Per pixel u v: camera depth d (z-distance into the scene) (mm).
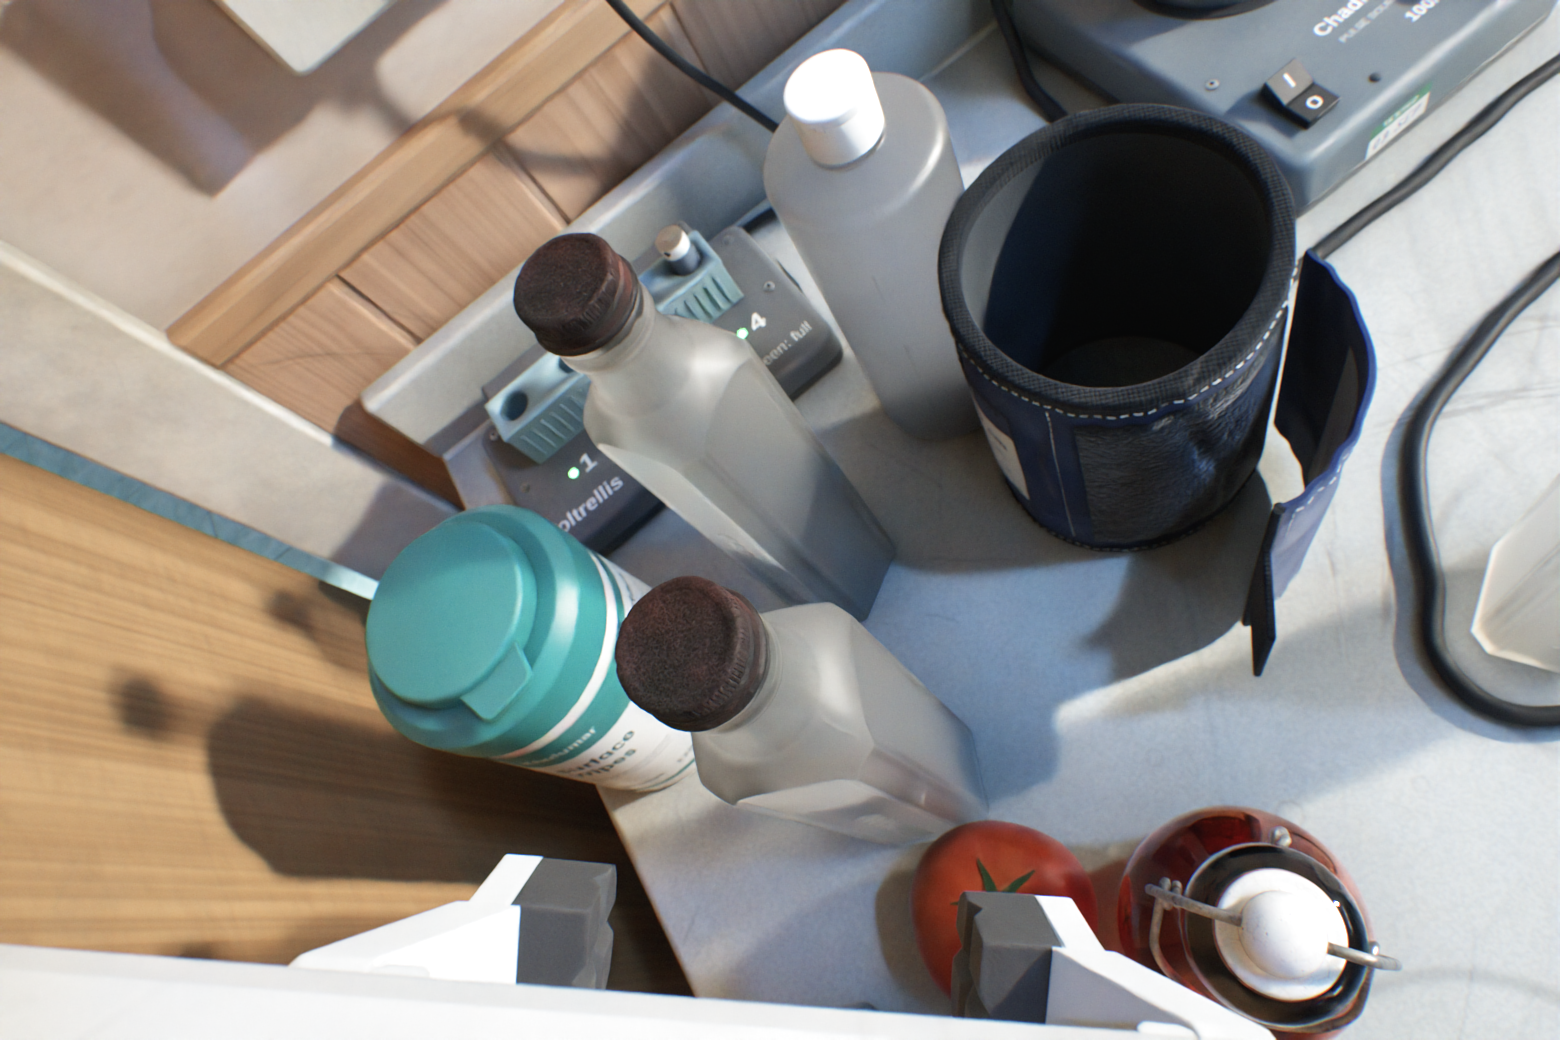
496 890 116
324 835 420
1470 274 388
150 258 411
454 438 536
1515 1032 303
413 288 477
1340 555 368
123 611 417
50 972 76
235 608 489
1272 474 387
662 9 440
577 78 442
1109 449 304
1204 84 414
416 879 451
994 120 495
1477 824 325
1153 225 355
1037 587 403
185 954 320
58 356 406
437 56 411
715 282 459
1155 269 378
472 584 313
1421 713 341
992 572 412
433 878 463
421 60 409
